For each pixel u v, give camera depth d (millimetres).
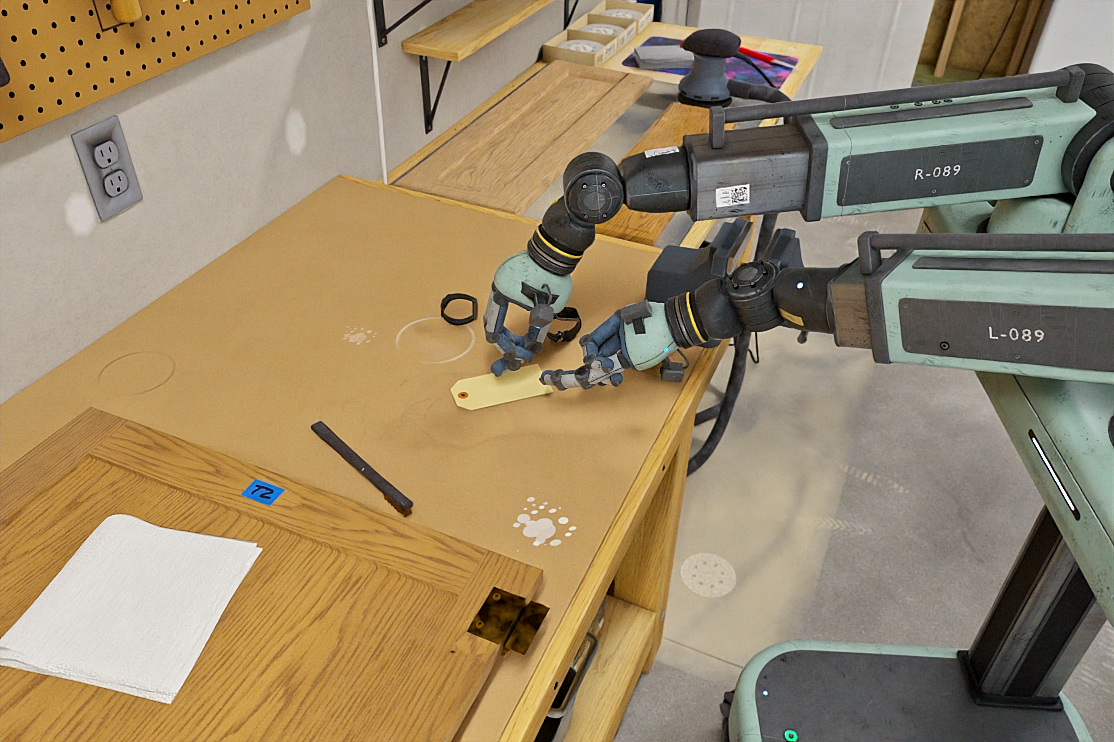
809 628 1911
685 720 1739
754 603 1959
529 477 989
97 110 1088
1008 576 1412
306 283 1290
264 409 1072
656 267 1207
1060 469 775
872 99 887
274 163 1406
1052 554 1286
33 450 930
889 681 1519
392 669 740
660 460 1015
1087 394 800
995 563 2061
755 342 2461
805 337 1120
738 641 1882
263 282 1290
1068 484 762
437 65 1778
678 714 1749
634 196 915
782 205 925
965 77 4122
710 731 1723
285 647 755
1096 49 3337
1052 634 1380
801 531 2125
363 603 791
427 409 1077
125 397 1085
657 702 1768
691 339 974
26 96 974
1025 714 1478
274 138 1391
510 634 769
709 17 3411
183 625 762
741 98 1964
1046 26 3365
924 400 2516
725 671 1825
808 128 903
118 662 734
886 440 2382
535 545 913
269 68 1341
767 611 1942
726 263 1132
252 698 718
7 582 805
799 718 1462
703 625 1911
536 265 971
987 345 772
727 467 2290
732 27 3405
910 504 2201
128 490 894
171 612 772
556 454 1019
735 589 1987
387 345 1177
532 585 803
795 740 1430
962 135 876
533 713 768
